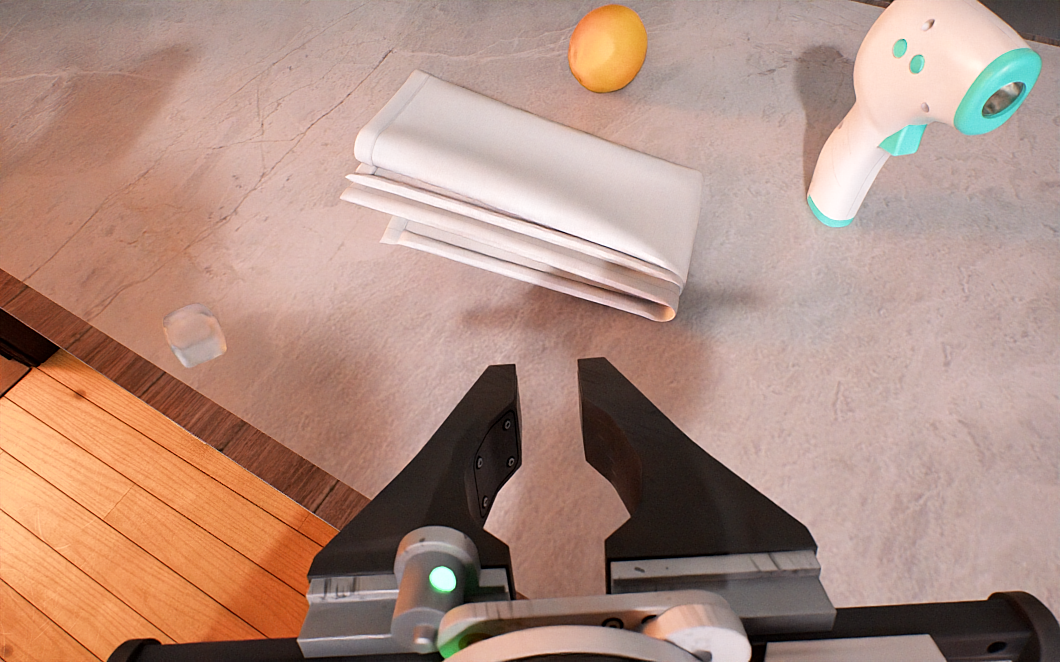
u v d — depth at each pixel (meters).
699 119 0.483
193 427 0.351
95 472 1.172
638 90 0.507
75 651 0.996
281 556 1.067
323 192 0.455
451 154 0.373
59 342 0.389
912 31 0.298
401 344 0.376
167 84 0.542
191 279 0.413
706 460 0.136
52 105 0.532
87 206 0.458
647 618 0.092
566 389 0.353
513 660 0.083
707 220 0.422
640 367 0.359
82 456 1.192
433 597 0.098
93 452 1.195
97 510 1.129
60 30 0.602
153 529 1.104
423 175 0.372
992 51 0.266
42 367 1.314
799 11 0.563
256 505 1.121
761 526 0.118
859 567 0.292
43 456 1.195
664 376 0.355
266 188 0.460
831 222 0.410
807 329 0.368
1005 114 0.280
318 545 1.075
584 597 0.094
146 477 1.161
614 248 0.367
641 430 0.148
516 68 0.532
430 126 0.391
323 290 0.402
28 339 1.270
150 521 1.113
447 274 0.405
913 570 0.290
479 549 0.119
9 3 0.637
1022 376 0.345
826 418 0.336
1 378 1.297
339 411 0.351
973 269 0.388
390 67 0.542
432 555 0.106
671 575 0.110
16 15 0.623
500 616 0.092
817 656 0.101
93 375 1.296
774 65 0.518
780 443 0.329
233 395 0.361
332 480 0.329
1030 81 0.267
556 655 0.083
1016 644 0.104
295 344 0.379
